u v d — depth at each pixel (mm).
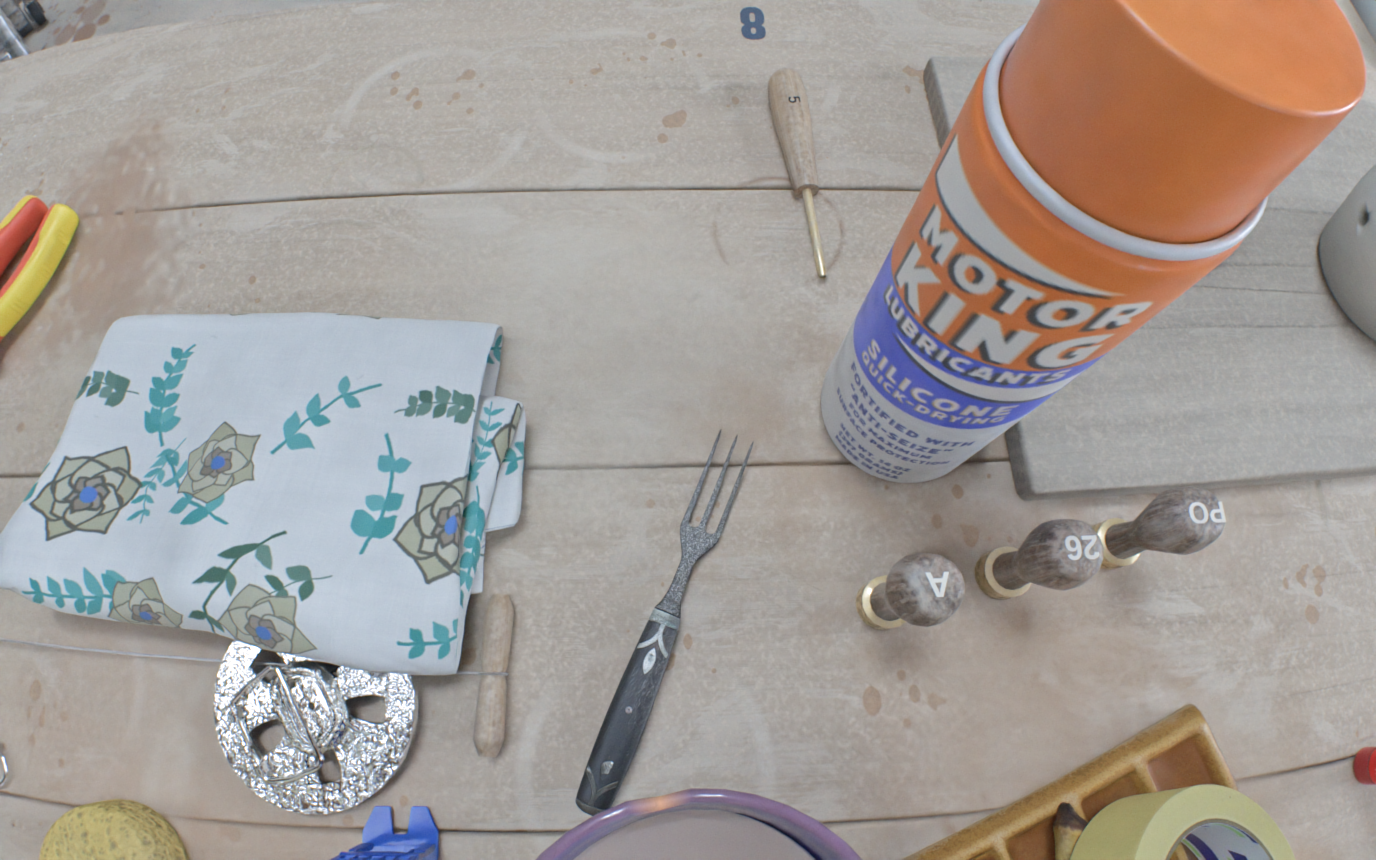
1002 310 198
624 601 332
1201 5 124
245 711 298
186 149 407
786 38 441
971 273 197
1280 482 354
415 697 303
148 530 300
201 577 283
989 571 327
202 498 303
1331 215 394
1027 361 214
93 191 396
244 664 302
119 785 298
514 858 297
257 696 300
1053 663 327
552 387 363
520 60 430
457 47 433
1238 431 347
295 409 327
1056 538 271
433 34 436
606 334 373
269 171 402
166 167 402
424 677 319
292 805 293
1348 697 323
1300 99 118
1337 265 362
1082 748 315
